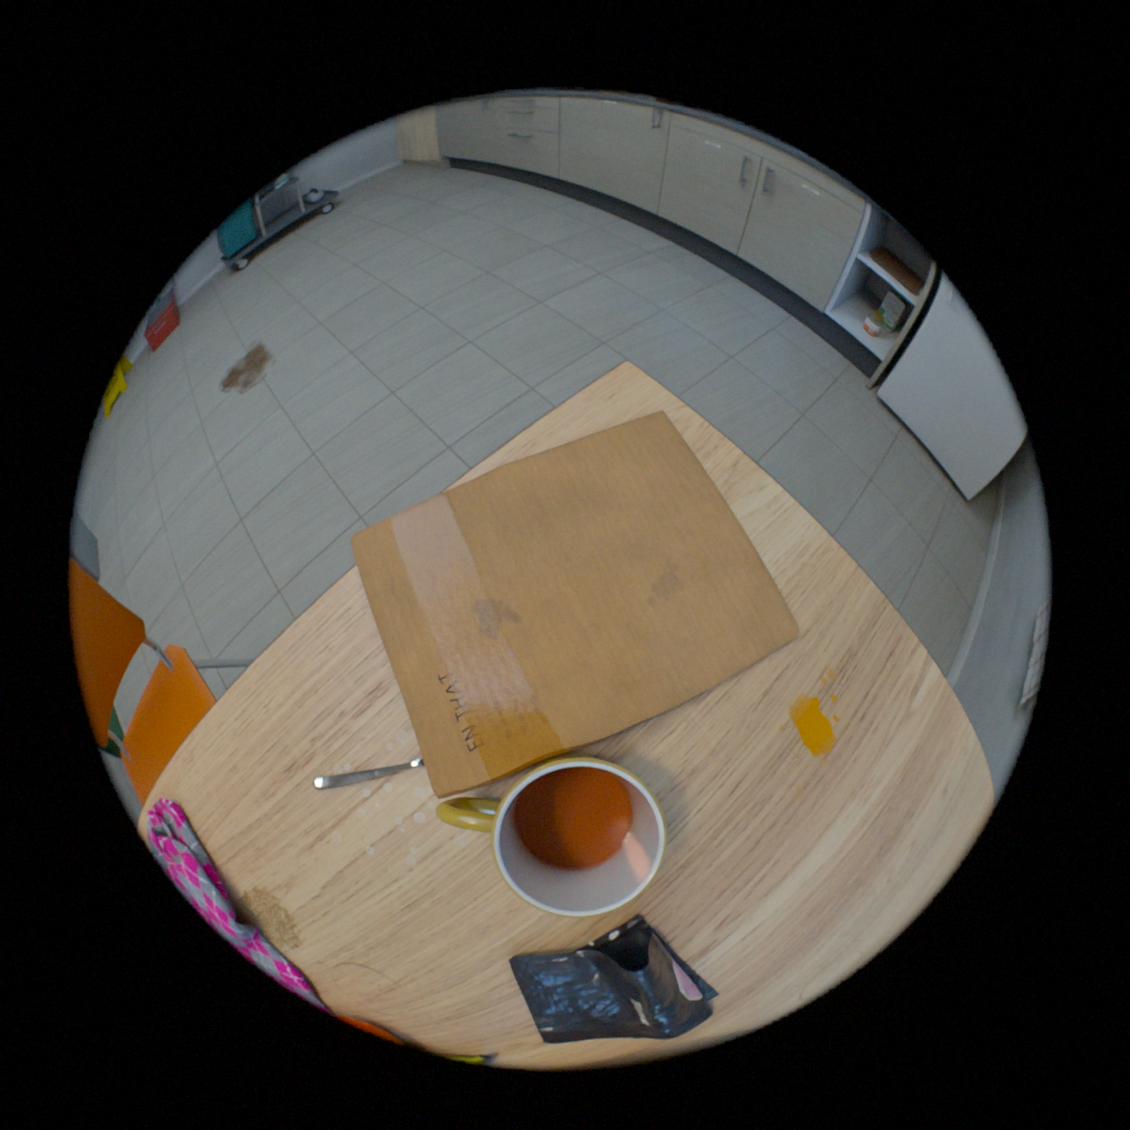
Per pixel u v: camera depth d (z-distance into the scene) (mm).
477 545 341
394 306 1456
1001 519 1145
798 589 337
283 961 209
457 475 1210
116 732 854
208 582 1107
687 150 1050
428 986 232
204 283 1776
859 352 1340
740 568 337
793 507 360
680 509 352
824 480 1227
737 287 1523
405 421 1270
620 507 352
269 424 1284
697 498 356
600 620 320
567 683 302
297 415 1291
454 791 252
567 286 1480
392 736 300
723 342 1399
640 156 1224
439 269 1532
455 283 1494
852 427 1303
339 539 1150
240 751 289
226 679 1019
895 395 1236
